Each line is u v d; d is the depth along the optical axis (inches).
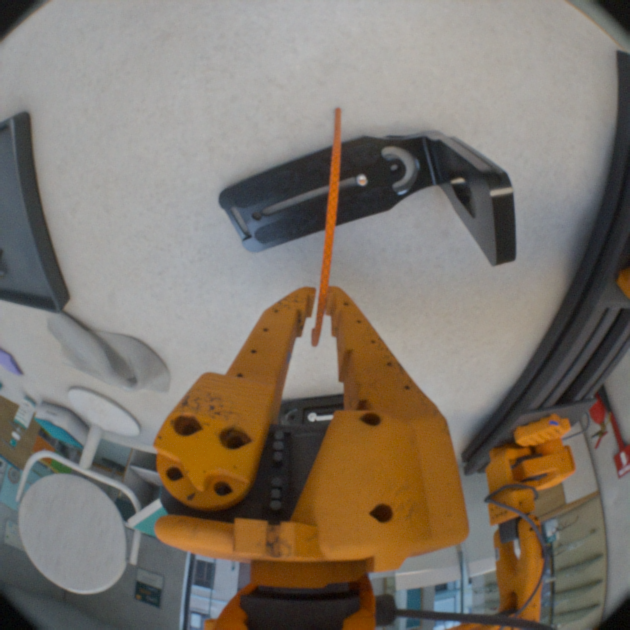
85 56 4.11
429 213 7.39
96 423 15.36
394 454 2.30
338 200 6.96
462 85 5.05
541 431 10.74
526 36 3.65
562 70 3.96
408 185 6.71
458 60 4.64
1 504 57.04
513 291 8.85
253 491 2.24
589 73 3.63
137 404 15.05
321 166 6.42
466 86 5.05
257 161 6.70
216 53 4.82
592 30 2.43
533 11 2.99
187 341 11.10
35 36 2.75
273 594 2.15
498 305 9.28
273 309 4.22
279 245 8.27
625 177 4.86
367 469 2.10
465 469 16.61
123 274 9.05
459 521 2.03
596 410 44.36
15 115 4.21
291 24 4.41
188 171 6.83
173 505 2.03
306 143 6.39
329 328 10.30
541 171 6.10
